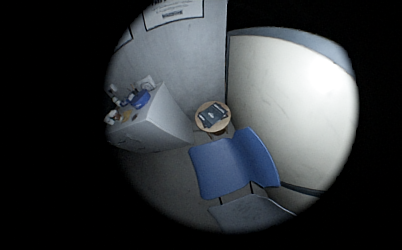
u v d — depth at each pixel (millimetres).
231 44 425
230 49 466
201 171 403
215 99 978
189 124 997
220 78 754
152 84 371
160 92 432
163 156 685
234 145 539
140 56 224
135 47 153
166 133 423
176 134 539
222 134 973
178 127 625
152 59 305
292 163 192
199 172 396
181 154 779
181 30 274
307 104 137
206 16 260
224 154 516
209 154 500
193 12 201
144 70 313
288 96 196
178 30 264
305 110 145
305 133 149
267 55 217
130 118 208
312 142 122
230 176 398
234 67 508
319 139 101
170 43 305
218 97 972
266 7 2114
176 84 578
